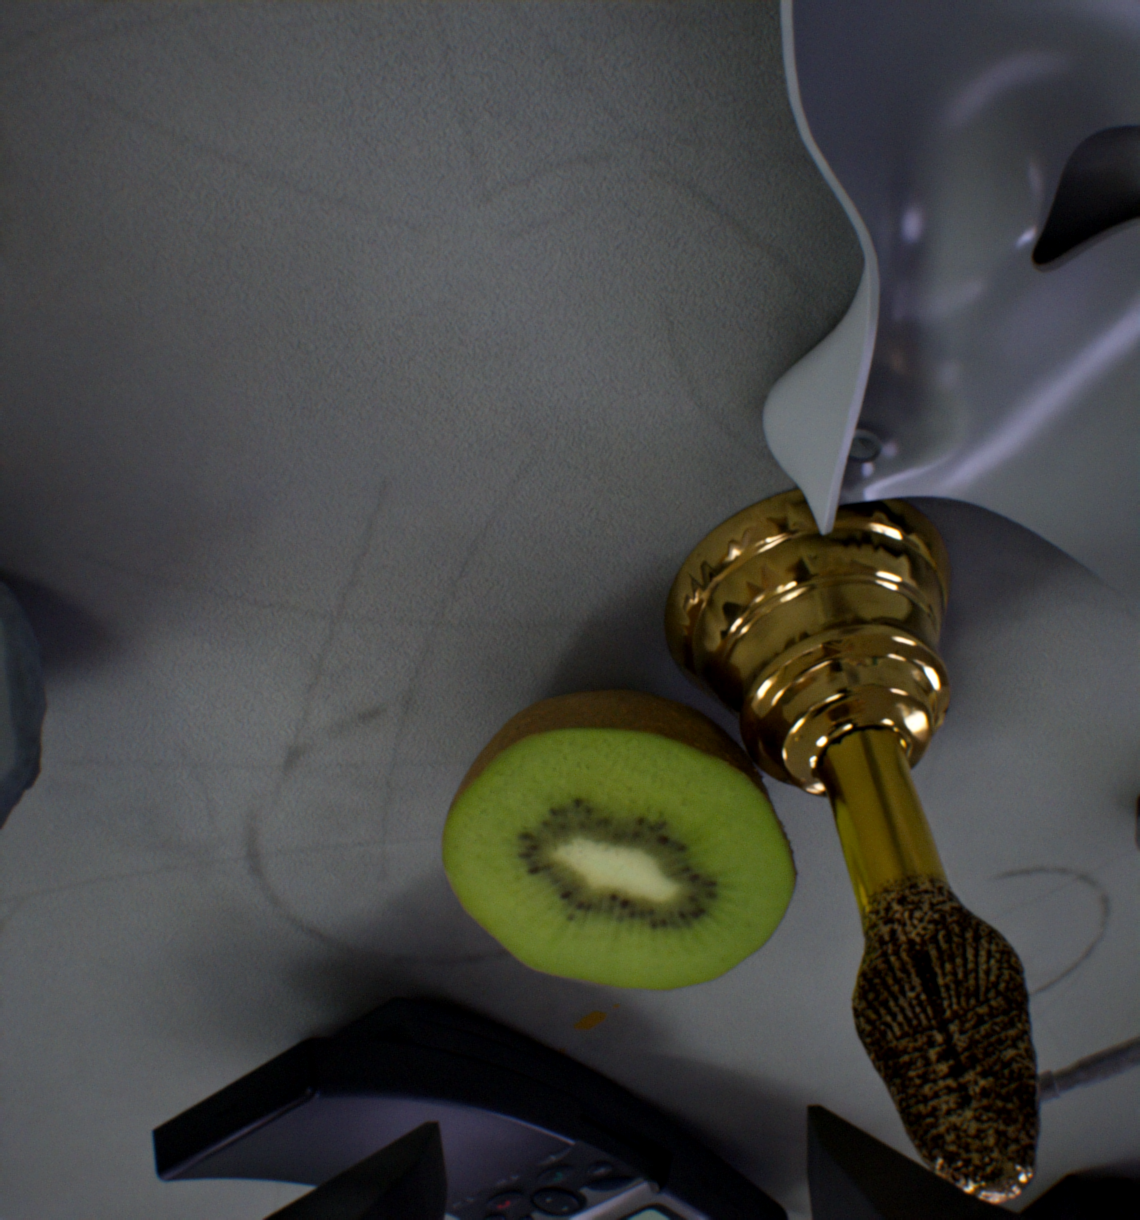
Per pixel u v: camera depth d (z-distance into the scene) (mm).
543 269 230
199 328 229
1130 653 302
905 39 196
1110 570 268
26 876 302
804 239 232
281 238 221
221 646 270
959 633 291
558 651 281
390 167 216
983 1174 195
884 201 206
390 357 237
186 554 256
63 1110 359
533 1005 351
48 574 254
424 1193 172
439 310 233
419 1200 170
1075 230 236
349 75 206
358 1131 316
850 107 194
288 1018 343
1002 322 230
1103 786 328
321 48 203
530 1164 351
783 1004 364
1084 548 267
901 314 226
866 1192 150
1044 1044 396
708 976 276
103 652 267
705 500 263
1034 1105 201
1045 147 210
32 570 253
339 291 228
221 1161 303
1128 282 240
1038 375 249
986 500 262
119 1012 335
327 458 247
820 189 227
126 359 230
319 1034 349
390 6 200
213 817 298
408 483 253
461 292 231
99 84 201
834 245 234
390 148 214
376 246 224
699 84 214
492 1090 331
